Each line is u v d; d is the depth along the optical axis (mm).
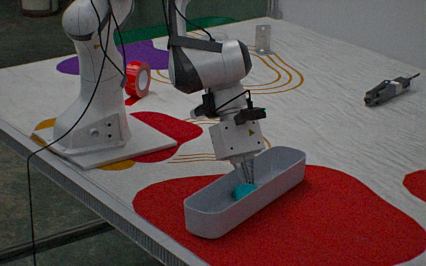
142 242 2142
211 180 2355
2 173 4387
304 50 3311
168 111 2777
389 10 3206
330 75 3074
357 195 2285
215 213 2046
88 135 2474
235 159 2221
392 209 2219
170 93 2913
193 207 2133
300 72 3099
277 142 2574
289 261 2000
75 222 3958
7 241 3809
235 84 2221
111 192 2291
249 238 2089
